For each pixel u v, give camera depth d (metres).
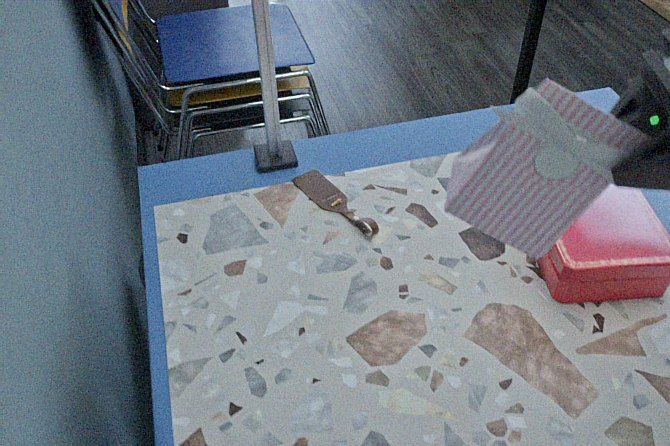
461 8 3.196
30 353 0.735
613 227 0.789
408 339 0.751
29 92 0.951
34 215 0.853
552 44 2.921
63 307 0.908
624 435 0.662
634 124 0.429
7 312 0.687
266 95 0.910
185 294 0.806
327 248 0.860
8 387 0.651
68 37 1.353
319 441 0.661
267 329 0.765
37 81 1.012
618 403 0.688
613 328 0.759
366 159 0.999
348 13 3.177
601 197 0.829
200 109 1.671
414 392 0.701
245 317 0.778
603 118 0.411
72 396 0.870
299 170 0.982
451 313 0.778
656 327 0.759
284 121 1.755
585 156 0.426
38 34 1.084
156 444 0.663
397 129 1.055
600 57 2.831
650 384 0.705
